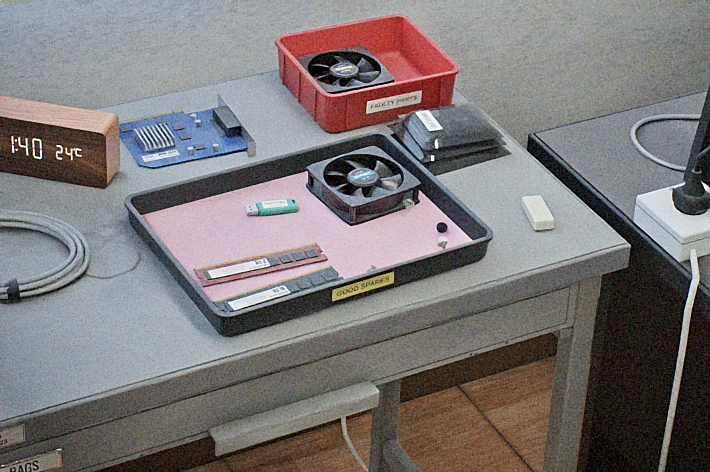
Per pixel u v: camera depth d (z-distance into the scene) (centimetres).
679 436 224.6
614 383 235.4
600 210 206.8
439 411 289.0
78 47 232.2
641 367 229.1
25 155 201.9
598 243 198.5
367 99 213.9
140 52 237.1
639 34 279.3
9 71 228.9
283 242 193.8
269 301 184.5
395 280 188.5
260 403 186.1
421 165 203.9
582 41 274.2
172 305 184.7
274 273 189.0
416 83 216.1
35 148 201.2
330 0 248.0
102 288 186.5
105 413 173.4
